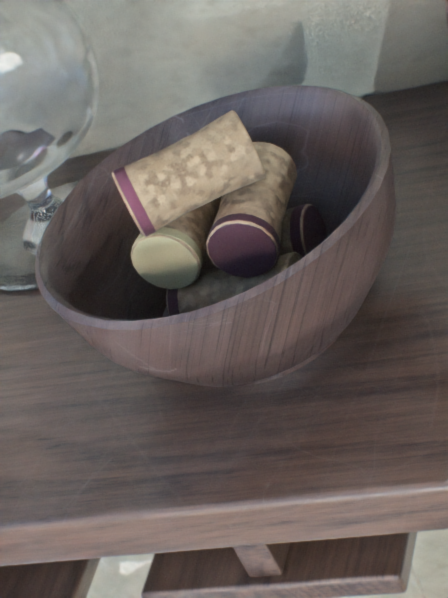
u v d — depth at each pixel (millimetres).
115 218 553
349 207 535
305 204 528
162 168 491
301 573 505
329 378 503
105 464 514
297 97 539
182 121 555
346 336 516
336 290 473
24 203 670
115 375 550
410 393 483
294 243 520
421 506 455
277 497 471
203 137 492
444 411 471
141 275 516
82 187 545
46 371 568
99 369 556
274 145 522
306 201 551
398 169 579
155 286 552
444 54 609
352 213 467
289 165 522
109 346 486
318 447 480
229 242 496
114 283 544
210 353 473
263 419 501
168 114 660
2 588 556
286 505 469
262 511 473
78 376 558
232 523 481
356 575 495
